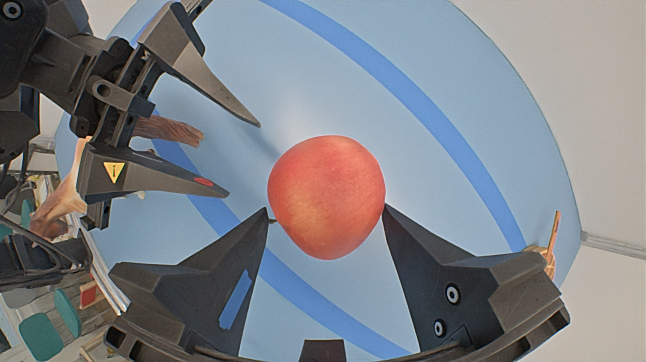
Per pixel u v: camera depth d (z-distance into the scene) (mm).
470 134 206
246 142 202
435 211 205
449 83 206
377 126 204
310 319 201
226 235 78
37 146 257
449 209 205
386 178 204
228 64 202
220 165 201
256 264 91
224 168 201
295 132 203
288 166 82
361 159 83
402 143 204
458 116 206
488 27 193
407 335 203
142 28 198
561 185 211
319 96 203
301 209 75
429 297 61
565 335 130
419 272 69
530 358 160
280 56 203
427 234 74
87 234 186
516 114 208
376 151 204
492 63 208
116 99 55
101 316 935
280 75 203
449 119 206
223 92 81
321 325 202
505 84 208
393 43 205
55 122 179
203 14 201
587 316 113
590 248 181
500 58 209
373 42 205
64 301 497
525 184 208
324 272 202
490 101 207
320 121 203
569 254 212
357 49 204
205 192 86
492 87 208
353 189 77
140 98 70
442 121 205
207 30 201
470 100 207
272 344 200
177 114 200
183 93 200
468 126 206
